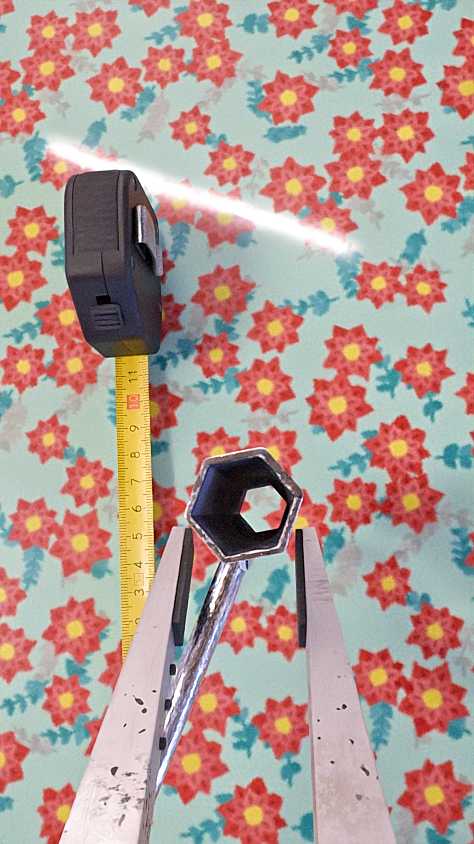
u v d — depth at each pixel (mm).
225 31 285
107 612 252
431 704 238
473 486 248
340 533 250
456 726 236
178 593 170
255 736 241
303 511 252
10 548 258
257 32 283
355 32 280
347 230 267
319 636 158
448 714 237
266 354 262
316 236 268
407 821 233
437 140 270
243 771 240
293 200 271
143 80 284
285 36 282
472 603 242
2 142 285
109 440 262
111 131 282
